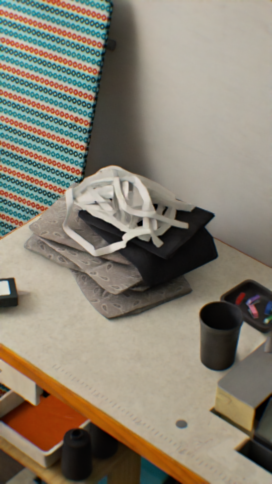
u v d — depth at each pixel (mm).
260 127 2420
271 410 2031
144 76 2586
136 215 2320
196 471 1980
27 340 2228
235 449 2021
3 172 2769
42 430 2600
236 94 2424
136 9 2508
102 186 2409
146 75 2580
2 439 2587
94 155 2831
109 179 2396
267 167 2459
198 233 2375
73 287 2356
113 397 2113
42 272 2391
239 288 2338
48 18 2562
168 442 2030
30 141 2703
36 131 2685
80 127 2629
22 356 2193
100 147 2802
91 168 2862
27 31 2597
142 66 2576
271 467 2040
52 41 2579
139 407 2095
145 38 2530
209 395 2123
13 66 2648
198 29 2413
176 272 2332
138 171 2747
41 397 2680
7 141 2731
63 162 2684
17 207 2789
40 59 2609
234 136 2483
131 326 2267
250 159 2482
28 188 2754
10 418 2627
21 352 2201
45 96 2639
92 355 2199
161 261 2317
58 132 2660
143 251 2320
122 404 2100
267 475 1975
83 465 2469
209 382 2150
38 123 2675
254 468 1986
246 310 2307
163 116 2603
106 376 2156
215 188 2596
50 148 2685
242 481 1965
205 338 2133
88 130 2625
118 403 2102
